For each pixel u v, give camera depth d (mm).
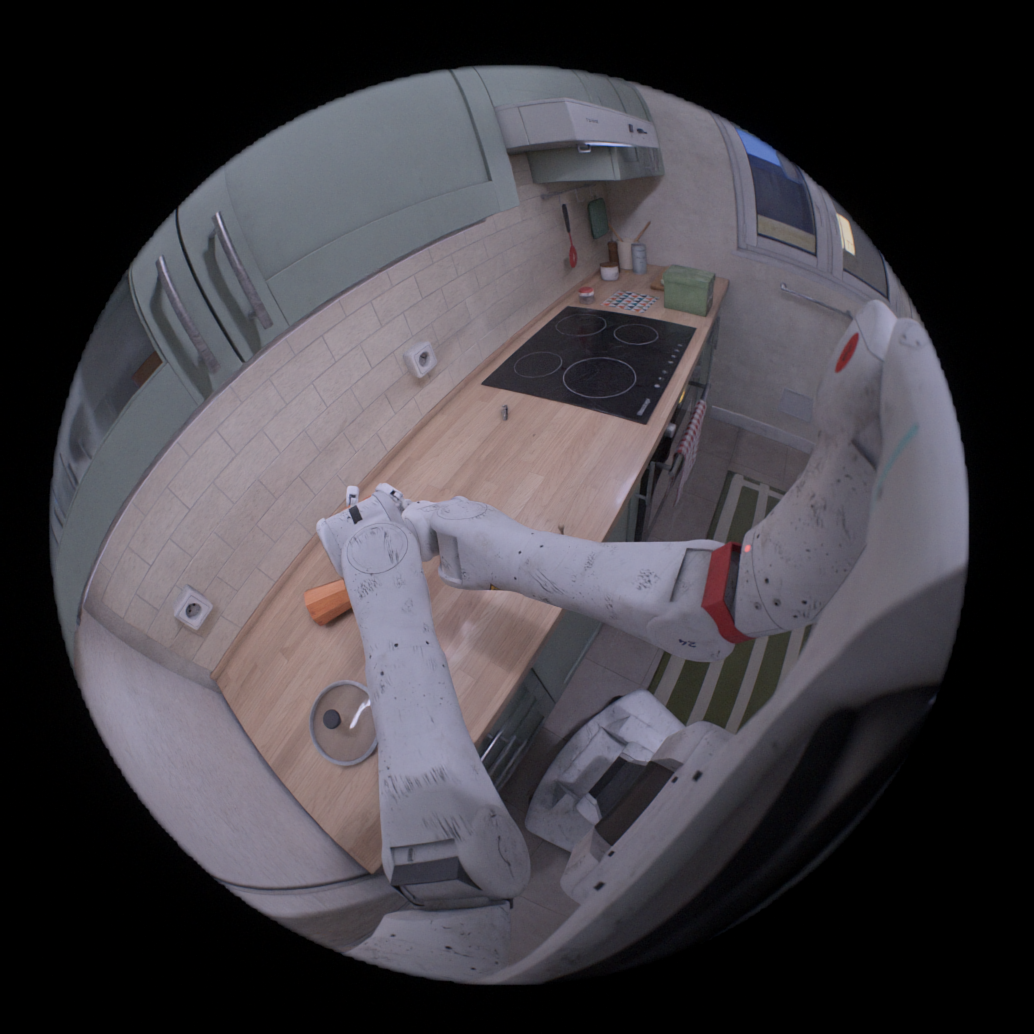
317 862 381
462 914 146
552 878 972
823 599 182
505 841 222
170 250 172
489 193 499
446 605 717
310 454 787
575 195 1156
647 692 1010
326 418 788
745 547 250
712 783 106
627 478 802
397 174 360
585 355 1101
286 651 722
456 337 1024
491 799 253
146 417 253
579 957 52
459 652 657
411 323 873
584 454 867
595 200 1177
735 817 73
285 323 357
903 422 56
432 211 438
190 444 533
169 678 533
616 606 342
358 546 372
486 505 493
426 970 68
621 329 1165
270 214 264
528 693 872
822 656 71
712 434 2009
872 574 55
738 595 248
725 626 269
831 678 64
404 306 831
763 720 98
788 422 1749
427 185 409
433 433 1028
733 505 1712
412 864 192
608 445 869
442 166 404
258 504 713
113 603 430
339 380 776
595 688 1394
